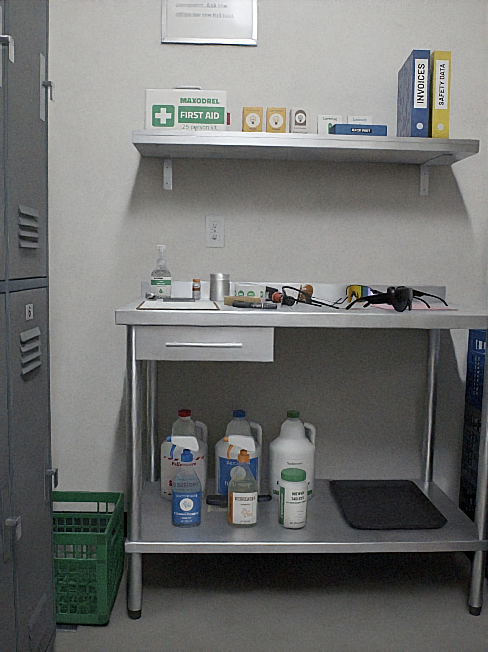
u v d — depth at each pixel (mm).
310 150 2087
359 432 2410
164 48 2246
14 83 1215
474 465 2221
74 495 2082
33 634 1364
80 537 1766
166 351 1767
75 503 2396
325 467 2418
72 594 1783
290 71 2270
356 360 2382
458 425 2422
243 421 2166
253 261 2332
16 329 1262
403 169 2319
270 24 2251
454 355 2395
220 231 2311
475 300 2377
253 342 1774
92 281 2317
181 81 2259
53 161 2270
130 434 1793
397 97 2293
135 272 2320
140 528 1831
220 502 2049
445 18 2271
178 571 2155
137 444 1799
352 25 2262
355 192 2321
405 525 1927
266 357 1779
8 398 1218
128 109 2262
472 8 2271
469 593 1901
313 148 2049
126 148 2275
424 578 2126
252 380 2375
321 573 2157
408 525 1928
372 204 2328
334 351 2376
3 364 1187
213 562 2226
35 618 1384
